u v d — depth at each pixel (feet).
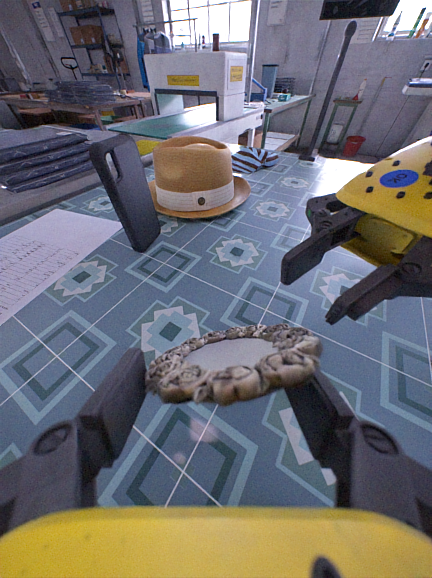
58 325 0.775
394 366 0.665
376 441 0.187
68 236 1.188
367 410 0.579
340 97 9.688
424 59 7.997
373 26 8.077
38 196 2.040
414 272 0.325
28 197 1.989
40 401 0.598
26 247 1.116
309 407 0.254
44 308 0.831
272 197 1.542
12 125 11.773
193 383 0.240
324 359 0.681
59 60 16.841
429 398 0.600
